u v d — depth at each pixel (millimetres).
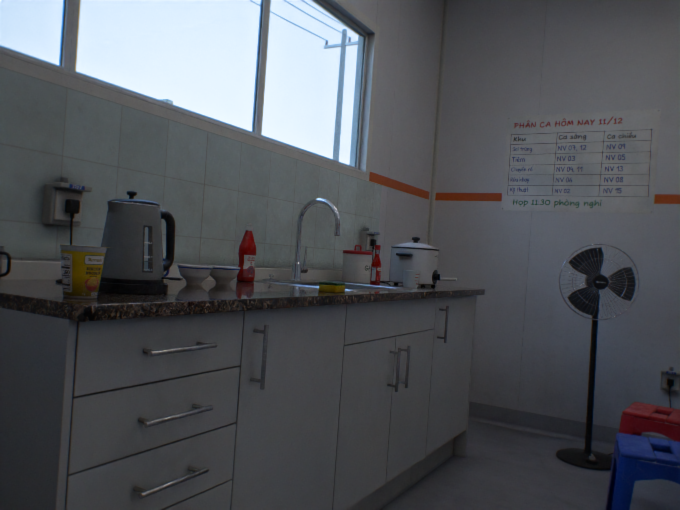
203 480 1466
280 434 1739
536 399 3889
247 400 1596
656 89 3603
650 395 3569
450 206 4213
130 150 1982
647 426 2531
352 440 2128
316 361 1885
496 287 4038
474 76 4157
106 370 1199
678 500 2859
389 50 3581
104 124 1889
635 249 3632
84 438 1164
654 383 3561
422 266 3009
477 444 3533
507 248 4009
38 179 1710
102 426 1199
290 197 2785
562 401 3810
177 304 1299
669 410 2662
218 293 1615
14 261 1607
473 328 3271
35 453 1154
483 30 4135
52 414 1133
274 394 1701
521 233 3967
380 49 3480
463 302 3094
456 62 4224
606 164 3723
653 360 3567
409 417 2567
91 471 1183
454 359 3027
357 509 2342
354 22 3269
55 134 1747
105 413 1203
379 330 2261
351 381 2094
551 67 3905
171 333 1345
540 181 3915
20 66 1647
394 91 3674
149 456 1311
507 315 3996
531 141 3951
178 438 1384
